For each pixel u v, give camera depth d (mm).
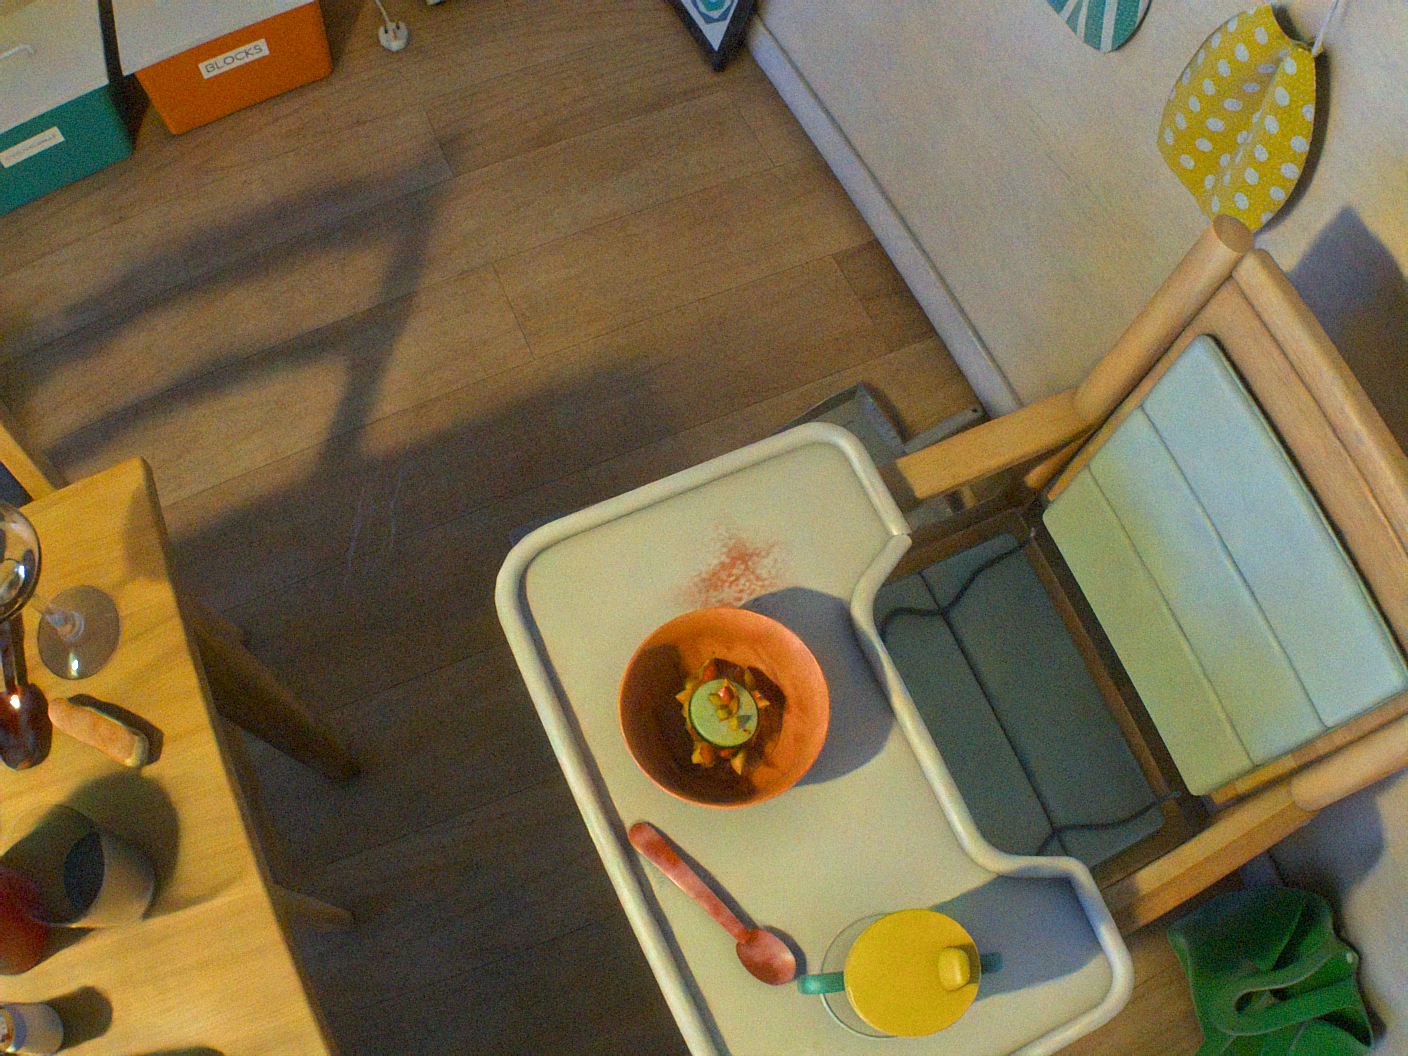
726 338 1716
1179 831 897
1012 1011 679
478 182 1834
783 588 795
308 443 1643
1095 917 694
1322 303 926
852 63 1634
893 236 1732
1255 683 748
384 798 1440
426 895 1391
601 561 802
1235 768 790
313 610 1541
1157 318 746
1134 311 1229
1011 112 1297
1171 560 802
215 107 1870
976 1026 675
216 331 1721
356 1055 1303
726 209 1813
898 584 970
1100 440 868
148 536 777
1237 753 784
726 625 747
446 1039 1316
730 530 812
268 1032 643
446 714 1487
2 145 1681
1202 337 715
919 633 952
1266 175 865
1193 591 788
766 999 684
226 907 675
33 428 1652
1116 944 685
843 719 759
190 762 713
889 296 1750
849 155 1758
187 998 649
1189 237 1079
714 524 814
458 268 1765
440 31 1983
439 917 1380
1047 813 893
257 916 674
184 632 750
